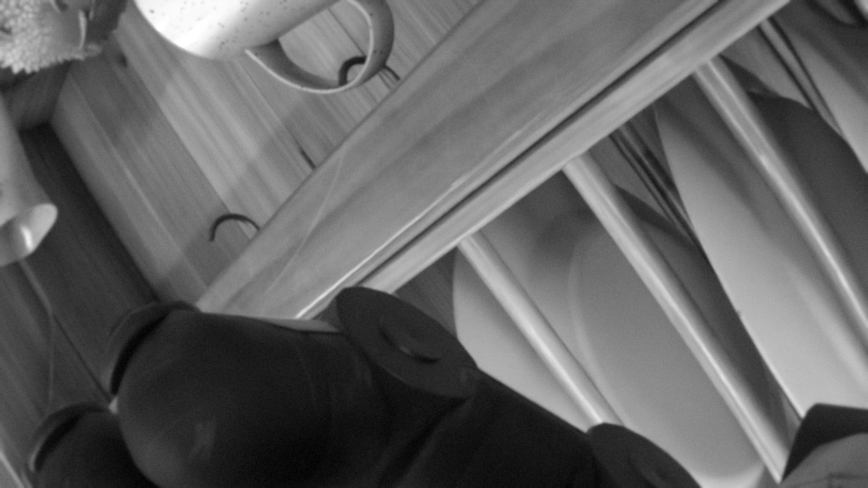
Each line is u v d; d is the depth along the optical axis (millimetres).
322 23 564
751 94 288
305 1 238
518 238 339
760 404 239
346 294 85
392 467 80
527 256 333
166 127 725
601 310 319
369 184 193
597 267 335
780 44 391
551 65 153
